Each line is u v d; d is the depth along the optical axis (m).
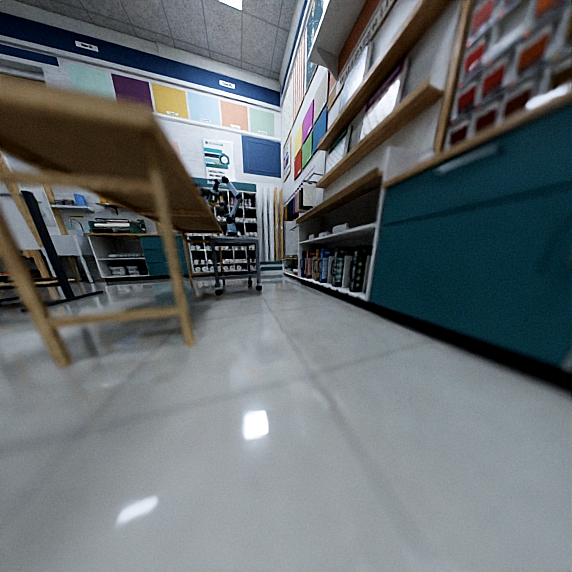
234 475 0.246
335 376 0.455
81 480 0.238
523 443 0.274
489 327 0.467
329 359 0.533
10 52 2.008
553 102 0.328
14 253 0.407
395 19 0.932
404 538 0.184
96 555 0.175
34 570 0.165
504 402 0.355
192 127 2.815
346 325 0.796
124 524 0.197
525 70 0.521
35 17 1.980
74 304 1.260
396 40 0.832
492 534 0.183
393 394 0.388
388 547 0.178
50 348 0.485
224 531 0.192
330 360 0.527
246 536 0.189
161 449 0.281
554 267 0.356
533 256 0.382
